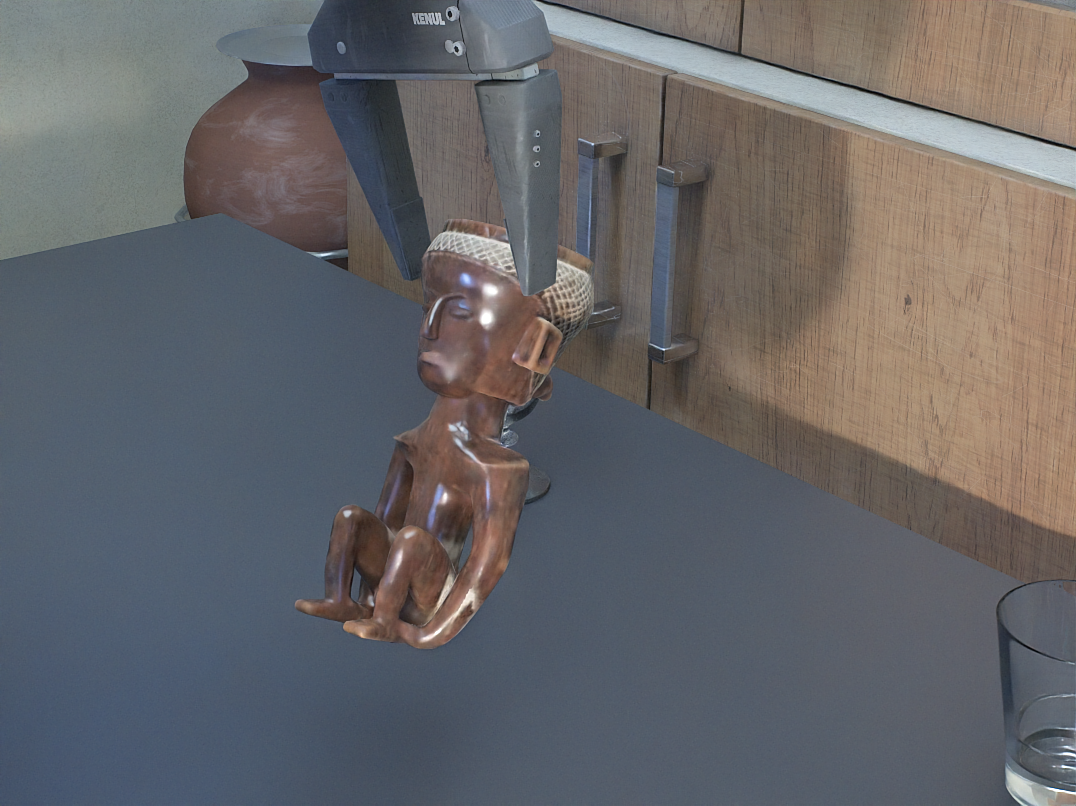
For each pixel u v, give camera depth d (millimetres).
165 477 1330
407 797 994
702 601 1189
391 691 1086
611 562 1233
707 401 1576
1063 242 1265
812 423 1487
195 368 1508
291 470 1345
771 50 1538
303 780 1006
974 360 1347
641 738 1049
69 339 1557
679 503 1312
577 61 1601
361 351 1548
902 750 1044
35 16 2450
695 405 1589
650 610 1177
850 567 1234
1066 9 1324
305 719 1058
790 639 1150
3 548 1230
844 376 1449
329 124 2231
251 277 1700
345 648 1128
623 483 1338
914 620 1174
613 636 1148
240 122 2243
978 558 1388
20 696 1073
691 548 1253
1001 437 1345
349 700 1077
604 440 1403
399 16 865
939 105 1420
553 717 1066
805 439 1497
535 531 1269
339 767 1017
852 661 1128
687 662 1123
